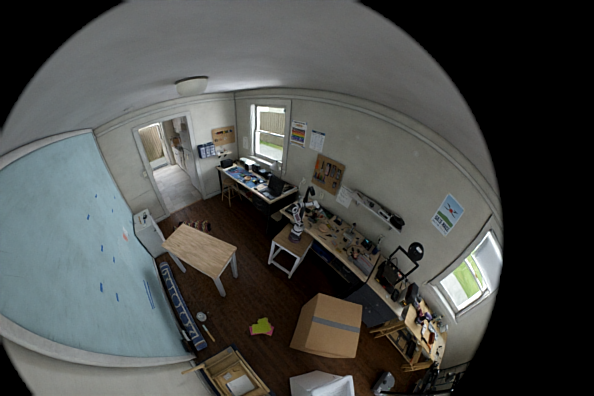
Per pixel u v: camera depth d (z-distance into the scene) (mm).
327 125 1389
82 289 501
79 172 786
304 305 1796
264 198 2251
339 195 1801
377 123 865
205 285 2195
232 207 3402
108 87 313
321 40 157
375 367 1039
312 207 2137
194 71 583
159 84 671
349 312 1227
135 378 504
